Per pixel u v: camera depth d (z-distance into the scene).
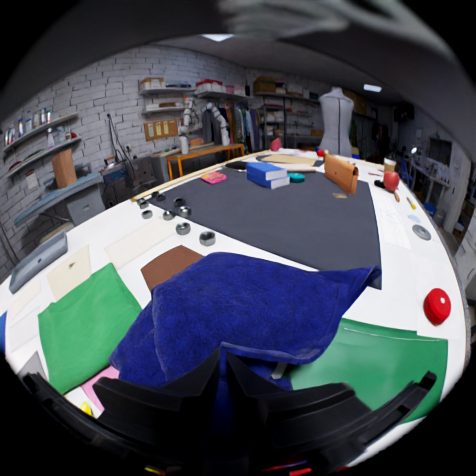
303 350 0.100
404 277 0.168
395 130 4.337
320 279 0.148
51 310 0.120
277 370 0.112
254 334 0.108
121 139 1.790
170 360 0.078
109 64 1.123
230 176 0.637
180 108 2.210
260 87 3.251
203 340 0.094
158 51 1.565
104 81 1.215
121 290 0.179
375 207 0.366
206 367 0.062
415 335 0.087
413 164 2.304
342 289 0.134
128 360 0.073
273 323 0.116
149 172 1.857
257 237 0.295
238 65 2.997
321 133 4.100
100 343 0.106
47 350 0.060
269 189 0.494
